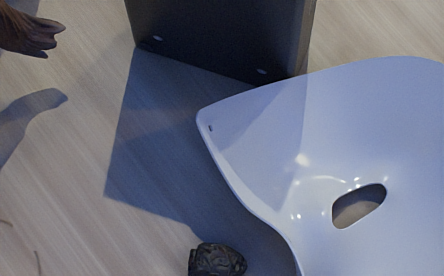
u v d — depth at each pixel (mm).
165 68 544
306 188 504
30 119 537
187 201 521
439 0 552
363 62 505
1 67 547
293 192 501
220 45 501
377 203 518
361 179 513
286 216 492
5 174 528
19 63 548
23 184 526
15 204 523
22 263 513
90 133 534
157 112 537
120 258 513
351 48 545
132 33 531
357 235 499
